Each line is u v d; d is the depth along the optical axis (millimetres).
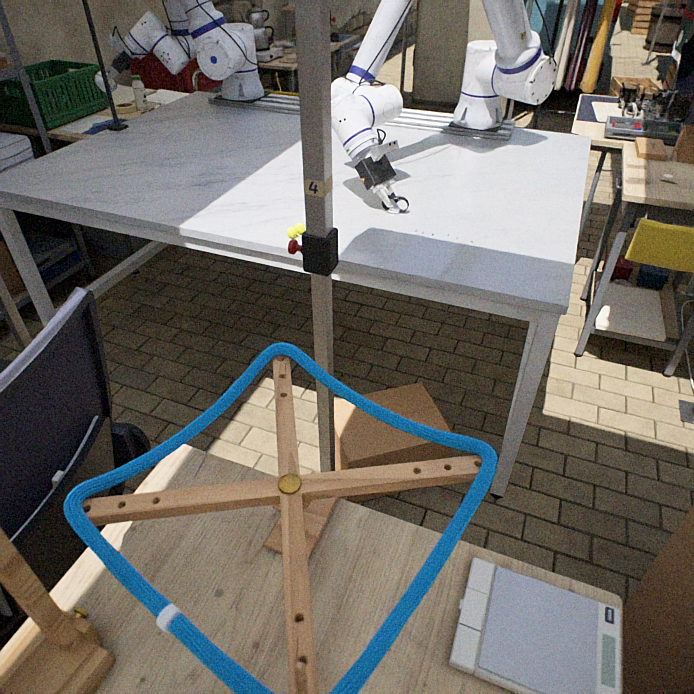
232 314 2549
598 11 4430
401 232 1521
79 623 669
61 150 2042
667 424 2003
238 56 2241
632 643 941
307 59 791
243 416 2033
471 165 1924
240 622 719
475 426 1995
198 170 1885
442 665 678
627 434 1966
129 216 1600
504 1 1658
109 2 3034
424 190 1751
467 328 2466
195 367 2259
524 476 1817
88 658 664
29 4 2608
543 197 1708
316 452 1898
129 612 729
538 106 4358
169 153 2017
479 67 2015
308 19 757
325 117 847
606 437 1952
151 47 2264
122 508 706
